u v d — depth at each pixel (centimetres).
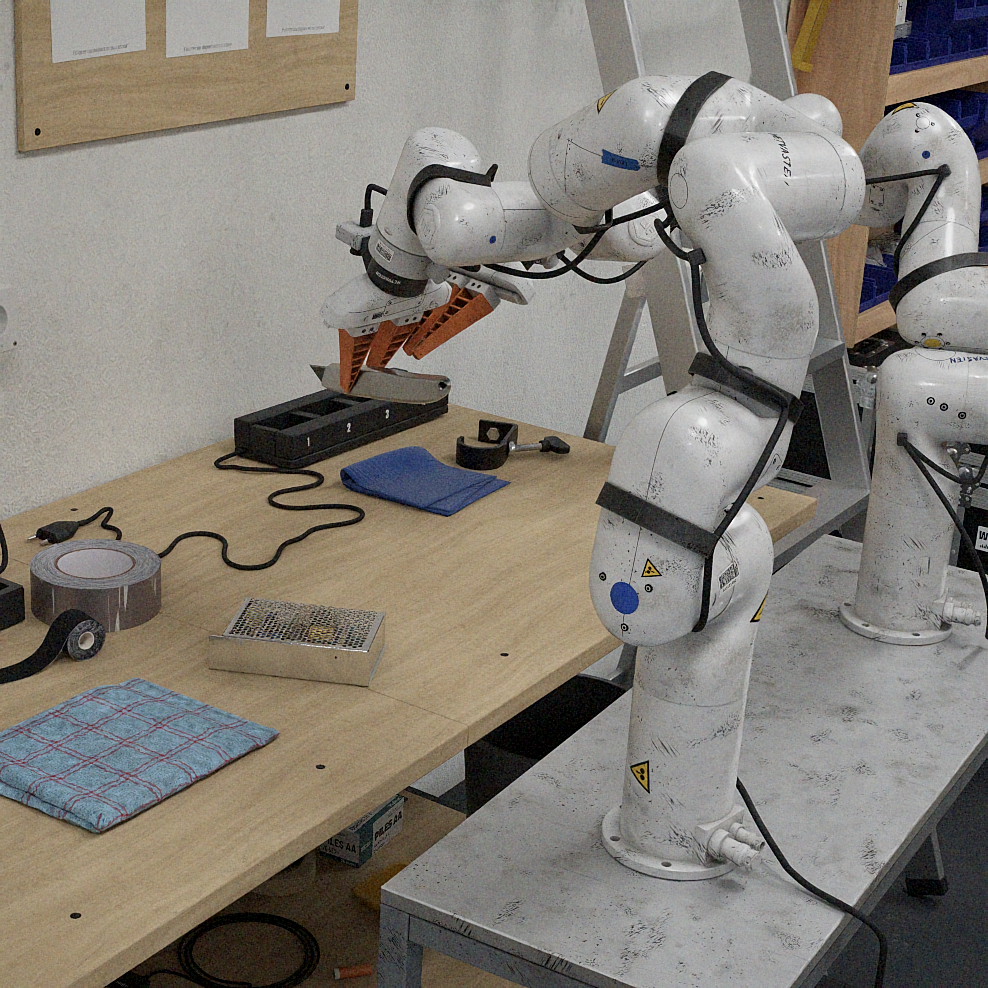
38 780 154.2
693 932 146.5
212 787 159.1
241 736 165.2
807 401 388.5
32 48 199.6
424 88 264.7
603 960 142.2
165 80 218.1
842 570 219.7
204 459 236.4
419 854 263.2
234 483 228.8
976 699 189.0
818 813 165.3
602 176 149.6
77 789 154.0
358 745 167.7
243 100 230.7
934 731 181.7
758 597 149.3
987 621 197.0
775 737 178.6
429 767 168.2
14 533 209.6
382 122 258.3
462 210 164.7
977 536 330.4
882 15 356.6
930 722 183.5
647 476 137.1
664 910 149.2
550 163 153.3
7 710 169.9
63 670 178.2
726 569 143.7
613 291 327.8
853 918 153.3
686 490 135.8
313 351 257.6
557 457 245.1
